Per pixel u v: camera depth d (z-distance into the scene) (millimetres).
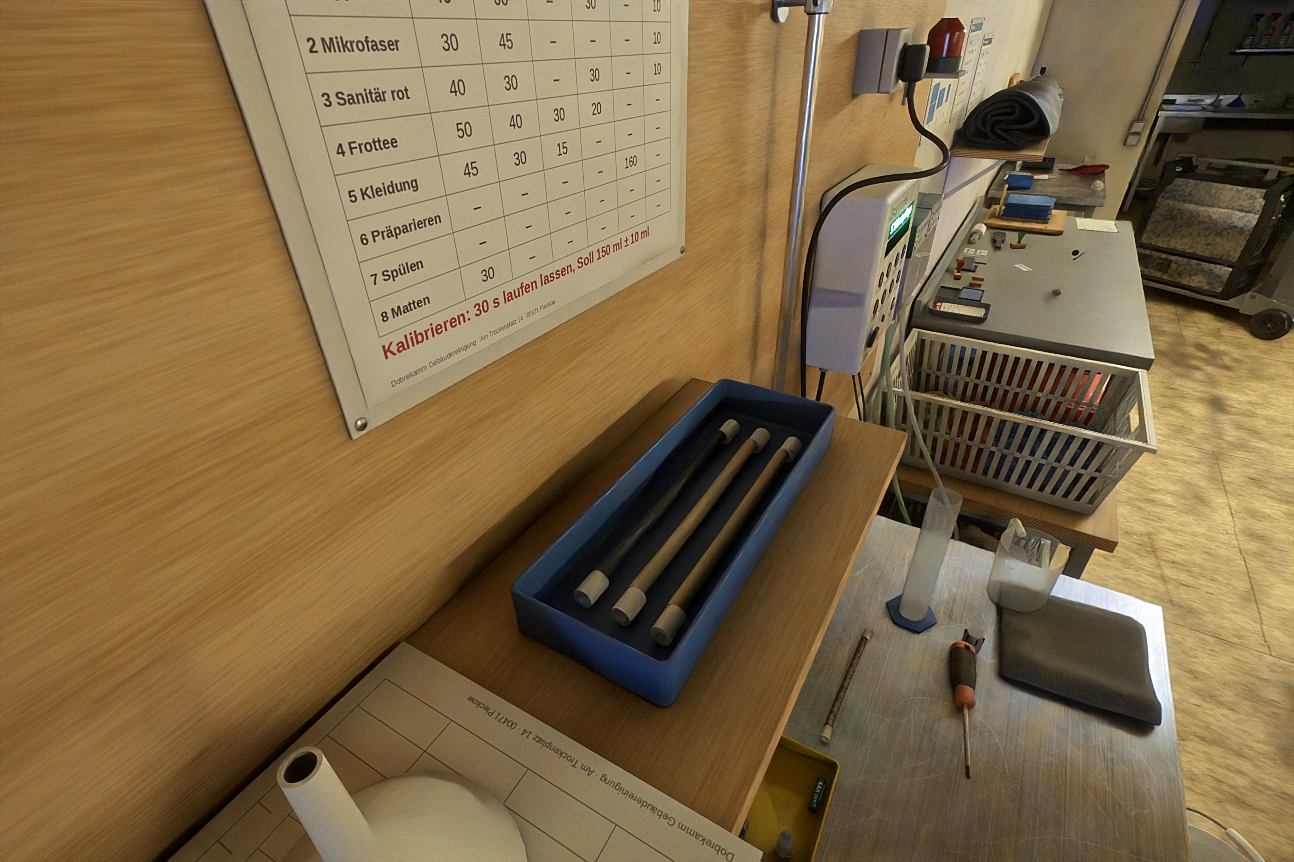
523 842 253
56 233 178
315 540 279
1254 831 1529
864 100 850
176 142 196
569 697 313
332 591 294
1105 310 2027
